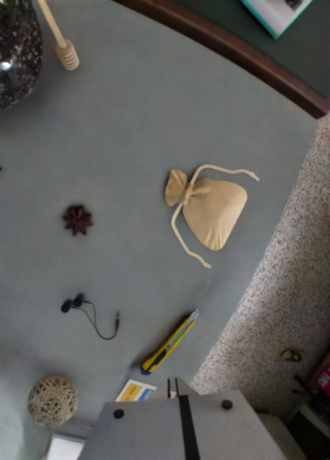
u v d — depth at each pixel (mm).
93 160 224
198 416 82
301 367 1341
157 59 208
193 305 268
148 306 262
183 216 245
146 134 224
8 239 229
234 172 239
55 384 235
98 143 221
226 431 70
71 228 235
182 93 219
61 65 200
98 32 196
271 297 1183
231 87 222
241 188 242
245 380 1298
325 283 1216
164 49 207
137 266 251
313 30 212
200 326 275
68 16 189
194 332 276
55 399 221
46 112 208
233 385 1295
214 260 259
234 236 256
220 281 265
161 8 198
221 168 237
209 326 277
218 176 240
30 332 254
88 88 208
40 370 266
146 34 202
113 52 202
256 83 223
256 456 57
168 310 266
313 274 1190
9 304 244
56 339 259
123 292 255
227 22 203
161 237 247
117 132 221
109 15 194
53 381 238
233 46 212
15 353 258
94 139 220
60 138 215
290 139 240
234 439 66
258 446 60
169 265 254
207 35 211
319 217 1120
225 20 202
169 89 216
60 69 200
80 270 245
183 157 233
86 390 280
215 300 270
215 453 61
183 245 249
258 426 70
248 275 268
